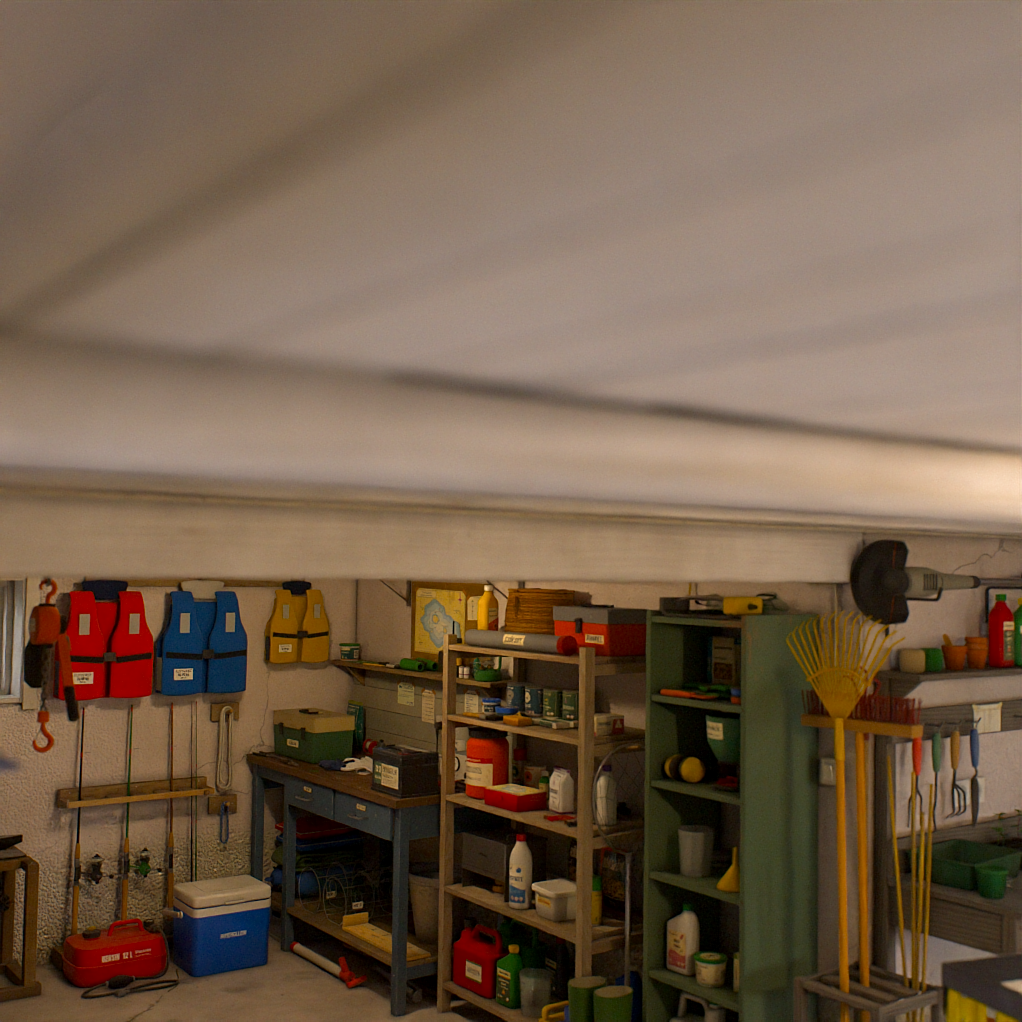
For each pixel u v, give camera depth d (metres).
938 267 0.554
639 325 0.696
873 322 0.680
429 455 0.908
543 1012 4.458
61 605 5.564
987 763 4.233
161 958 5.353
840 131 0.378
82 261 0.560
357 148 0.402
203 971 5.341
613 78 0.341
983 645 4.020
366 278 0.581
